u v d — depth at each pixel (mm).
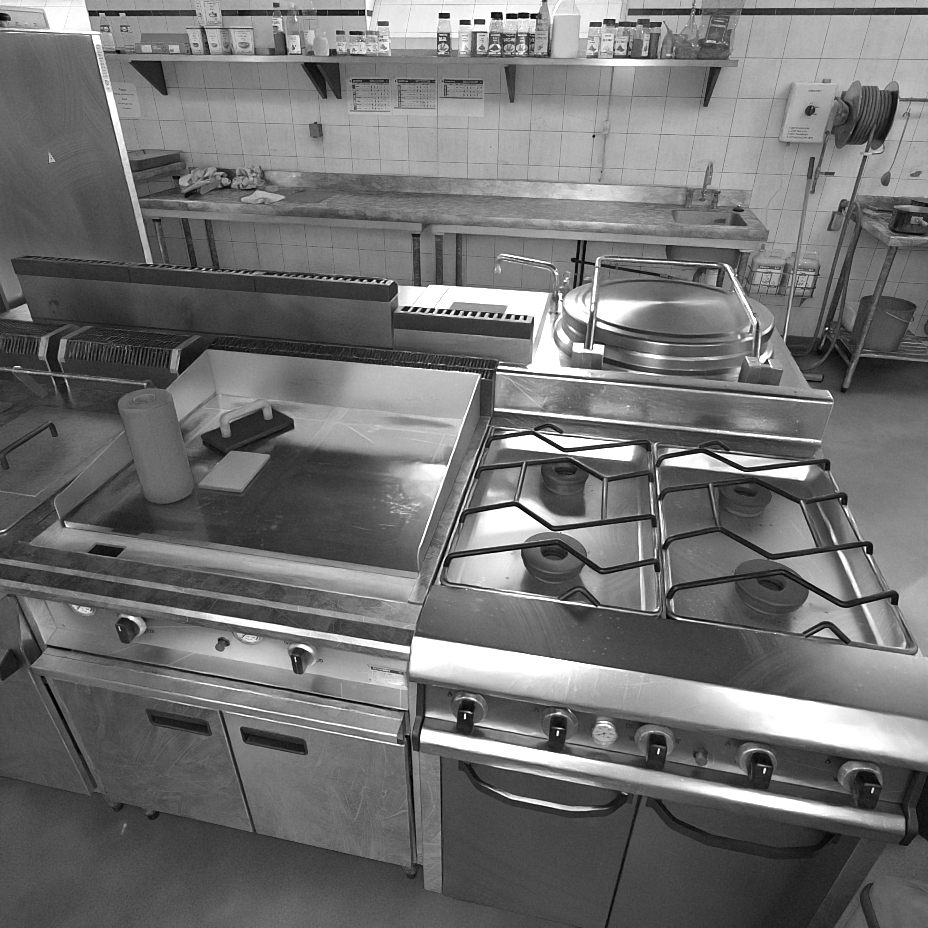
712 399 1595
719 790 1064
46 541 1287
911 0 3476
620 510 1453
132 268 1912
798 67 3719
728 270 2279
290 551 1244
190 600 1137
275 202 4126
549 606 1114
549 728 1068
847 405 3787
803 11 3589
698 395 1597
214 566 1252
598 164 4181
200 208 4117
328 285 1814
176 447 1331
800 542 1362
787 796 1049
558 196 4290
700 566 1295
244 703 1214
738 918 1274
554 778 1165
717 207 4096
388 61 3820
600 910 1362
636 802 1153
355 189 4531
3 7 2456
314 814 1416
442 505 1333
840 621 1171
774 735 958
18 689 1399
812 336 4457
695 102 3905
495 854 1333
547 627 1073
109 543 1308
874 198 3937
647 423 1658
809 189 3934
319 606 1110
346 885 1579
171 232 5018
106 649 1310
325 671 1245
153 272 1903
